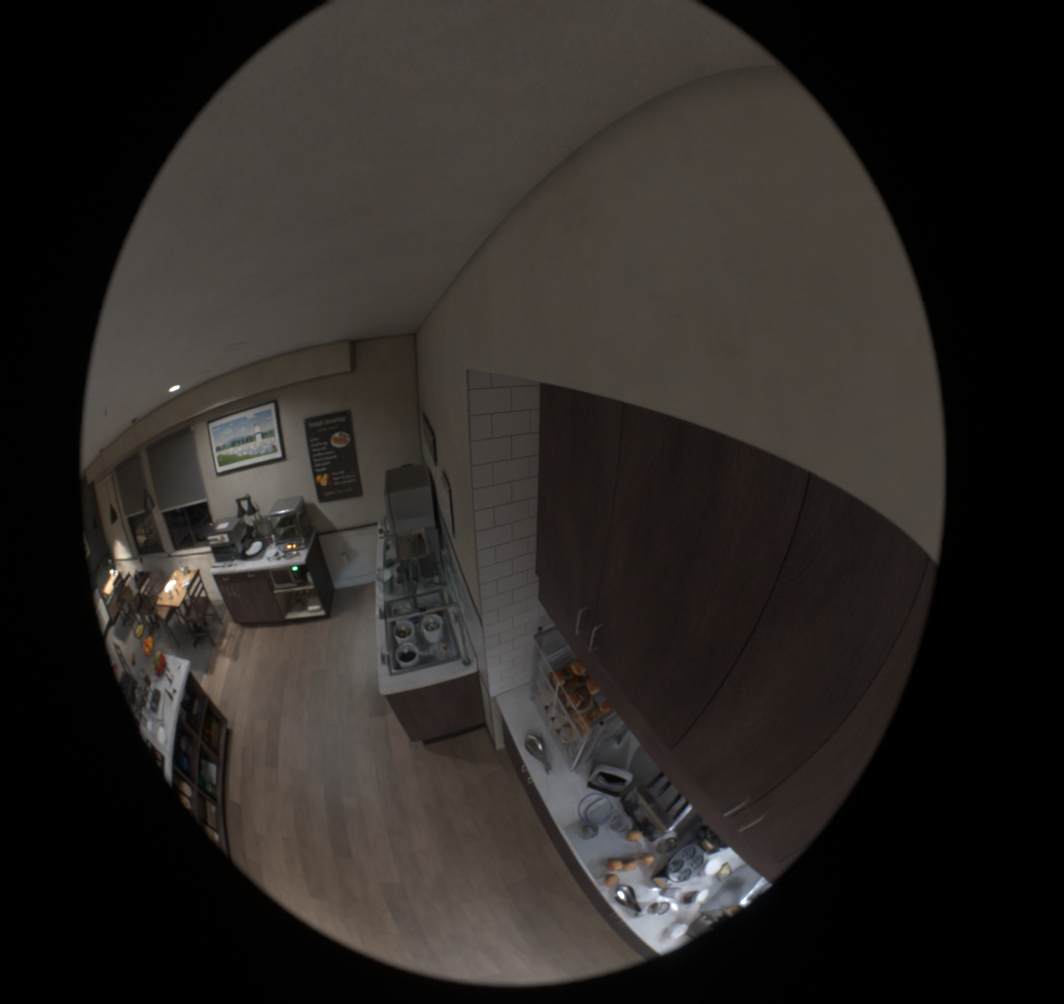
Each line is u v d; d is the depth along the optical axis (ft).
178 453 5.396
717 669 1.300
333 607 9.650
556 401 2.986
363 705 6.276
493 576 3.809
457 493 4.289
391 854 2.518
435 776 4.809
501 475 3.425
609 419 2.243
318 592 8.538
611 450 2.271
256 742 3.445
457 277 2.925
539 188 1.137
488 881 2.333
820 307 0.251
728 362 0.534
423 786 4.489
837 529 0.608
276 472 8.366
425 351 6.693
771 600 0.983
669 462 1.710
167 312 0.640
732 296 0.474
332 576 10.429
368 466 10.106
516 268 1.537
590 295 0.991
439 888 1.971
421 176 0.982
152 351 0.820
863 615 0.350
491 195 1.271
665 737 1.680
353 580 10.916
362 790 3.895
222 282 1.020
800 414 0.365
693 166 0.418
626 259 0.778
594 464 2.513
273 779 2.777
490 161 0.935
